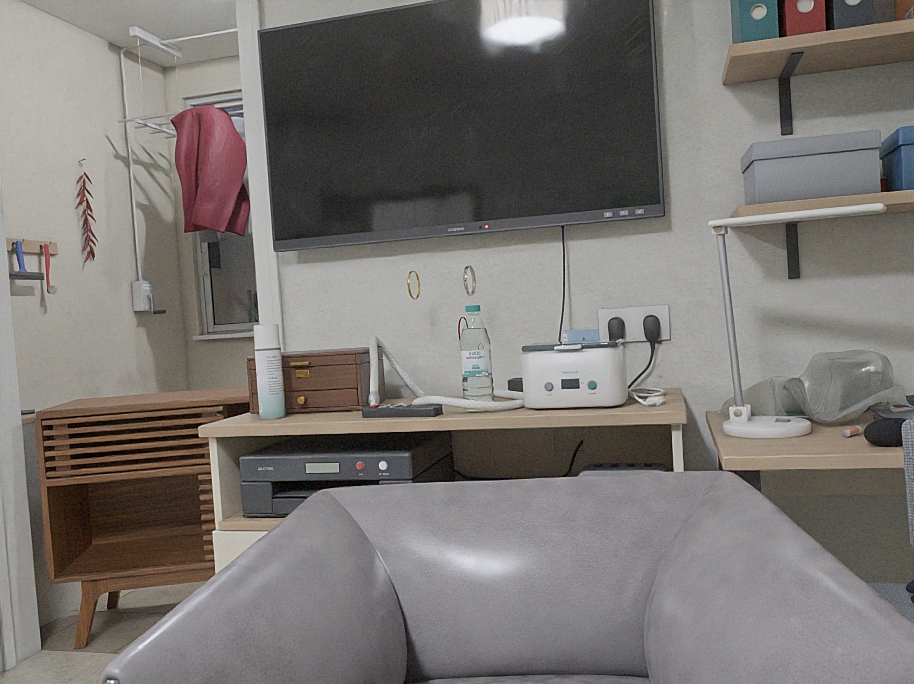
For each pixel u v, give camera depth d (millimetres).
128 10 4046
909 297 1726
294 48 1987
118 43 4492
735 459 1298
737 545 944
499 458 1928
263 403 1719
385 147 1941
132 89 4639
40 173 3910
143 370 4596
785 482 1752
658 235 1850
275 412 1720
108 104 4427
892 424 1281
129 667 679
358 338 2049
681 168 1829
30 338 3792
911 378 1733
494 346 1961
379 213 1954
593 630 1125
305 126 1990
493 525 1204
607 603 1132
